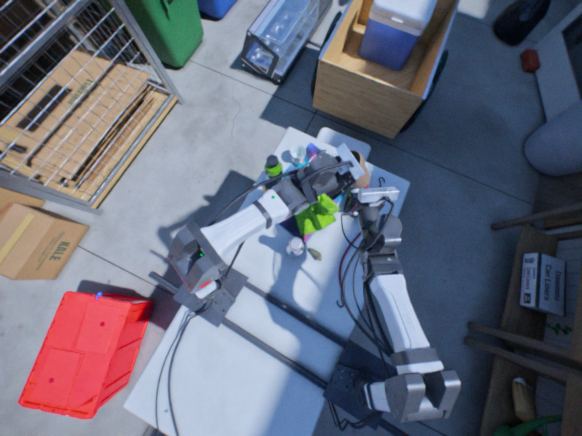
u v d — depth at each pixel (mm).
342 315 794
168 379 719
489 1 2309
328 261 841
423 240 1636
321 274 828
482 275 1587
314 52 2051
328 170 458
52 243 1374
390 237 461
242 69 1972
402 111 1268
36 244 1300
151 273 787
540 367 1031
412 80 1611
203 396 717
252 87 1927
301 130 1835
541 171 1805
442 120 1911
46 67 1668
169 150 1746
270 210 443
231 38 2057
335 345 769
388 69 1628
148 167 1703
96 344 1155
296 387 733
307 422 710
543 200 1754
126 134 1635
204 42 2034
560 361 1170
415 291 1542
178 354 745
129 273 1504
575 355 937
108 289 1474
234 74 1955
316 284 818
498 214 1710
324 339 772
